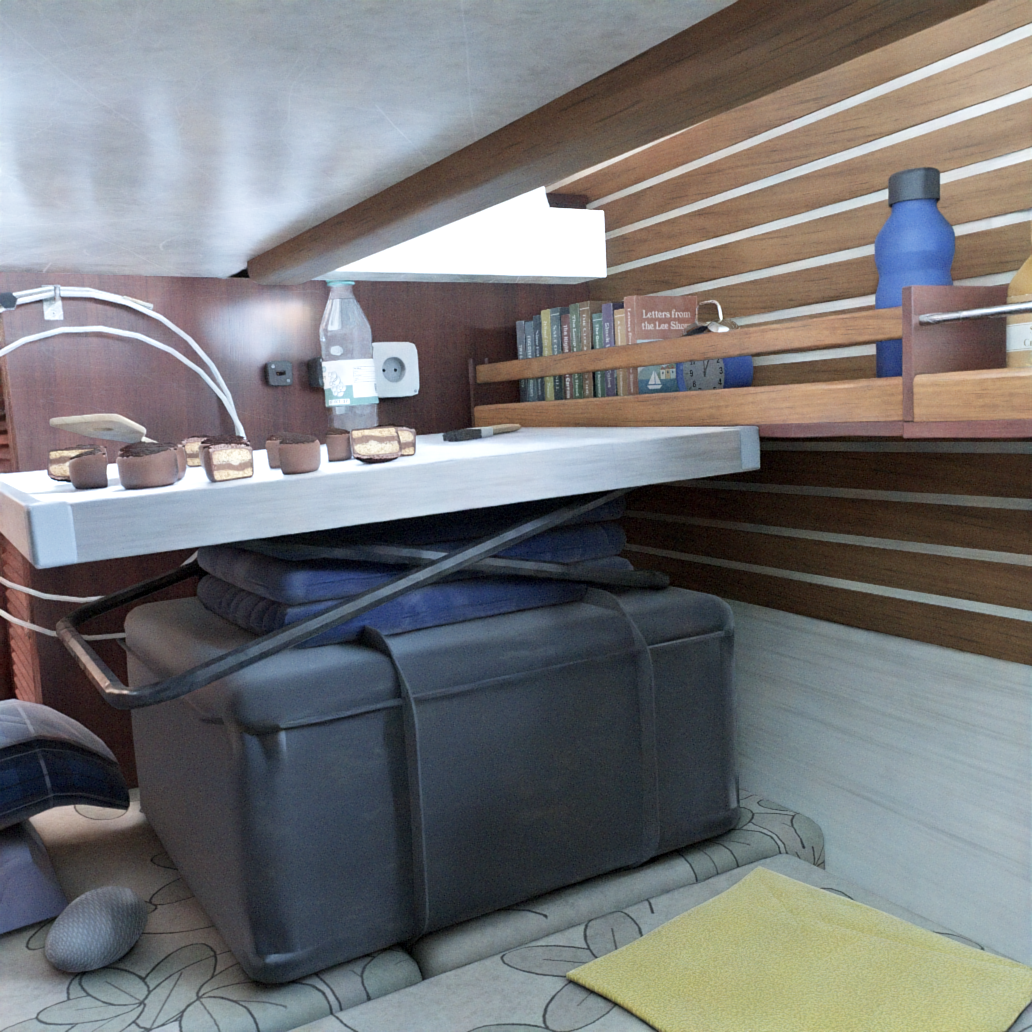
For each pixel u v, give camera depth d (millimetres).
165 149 379
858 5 241
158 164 400
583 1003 848
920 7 242
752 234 1408
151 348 1426
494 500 928
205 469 849
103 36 270
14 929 1029
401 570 1002
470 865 964
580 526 1131
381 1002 872
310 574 962
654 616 1072
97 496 796
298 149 388
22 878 1040
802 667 1386
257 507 820
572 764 1011
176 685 847
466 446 1118
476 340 1680
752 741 1421
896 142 1180
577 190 1794
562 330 1541
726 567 1524
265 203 479
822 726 1327
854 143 1229
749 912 970
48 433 1368
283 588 956
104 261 621
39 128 347
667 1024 803
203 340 1461
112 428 947
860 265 1237
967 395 841
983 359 928
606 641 1031
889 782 1213
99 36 270
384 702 901
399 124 362
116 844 1225
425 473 892
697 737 1098
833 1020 800
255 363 1500
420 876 922
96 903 943
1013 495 1081
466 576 1051
